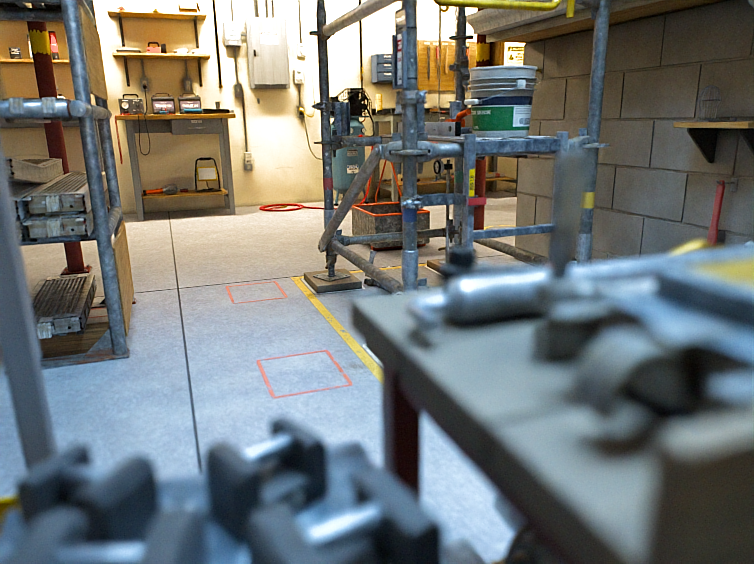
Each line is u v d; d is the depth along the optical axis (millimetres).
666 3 2188
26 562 409
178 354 2207
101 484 524
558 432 406
